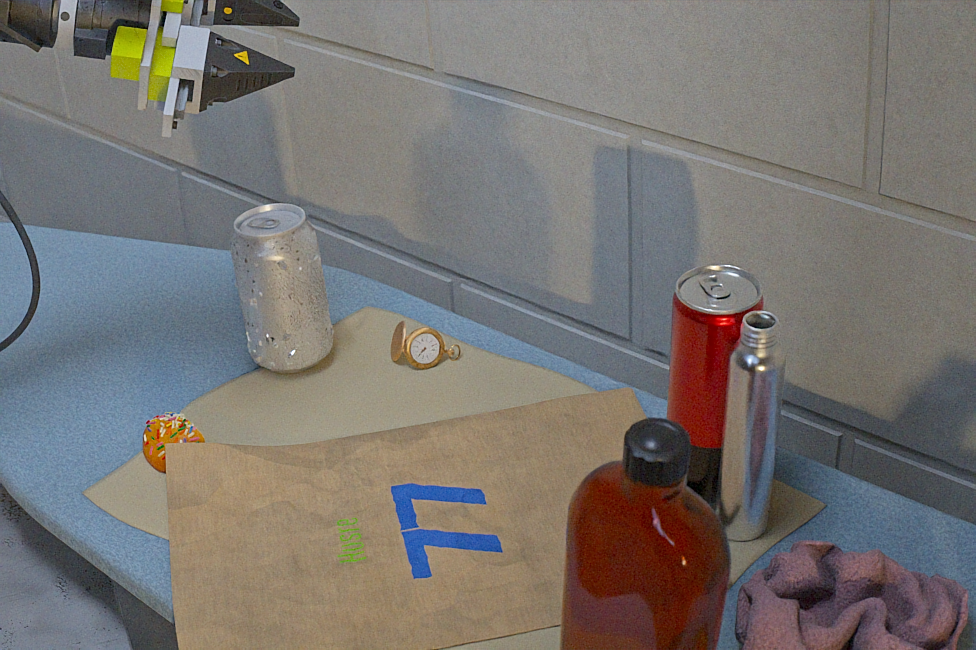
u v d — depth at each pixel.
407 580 0.875
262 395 1.086
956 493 0.946
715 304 0.830
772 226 1.006
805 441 1.049
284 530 0.939
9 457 1.064
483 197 1.244
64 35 0.985
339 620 0.853
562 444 0.968
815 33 0.920
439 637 0.824
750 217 1.020
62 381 1.147
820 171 0.956
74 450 1.060
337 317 1.168
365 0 1.268
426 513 0.930
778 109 0.967
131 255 1.317
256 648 0.844
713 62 0.998
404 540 0.910
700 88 1.016
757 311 0.805
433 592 0.861
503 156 1.205
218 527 0.953
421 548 0.900
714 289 0.843
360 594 0.871
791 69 0.946
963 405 0.918
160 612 0.914
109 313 1.231
